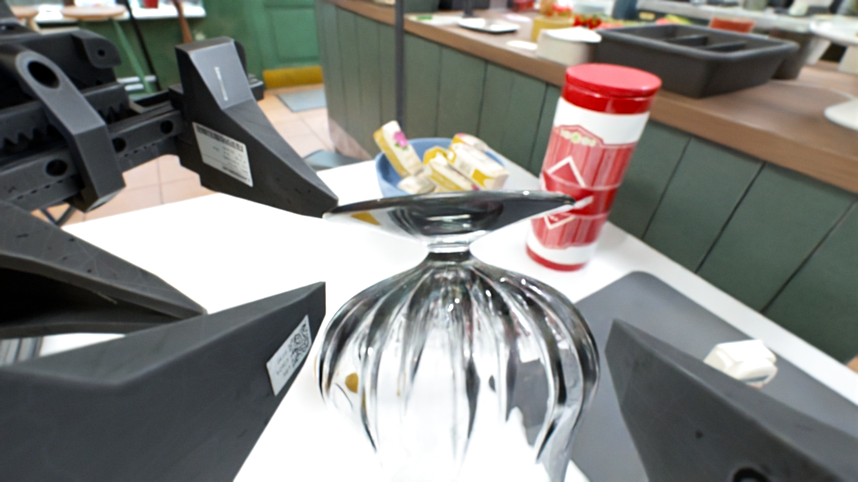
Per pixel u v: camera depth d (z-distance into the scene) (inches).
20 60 4.41
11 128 4.51
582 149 19.23
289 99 131.43
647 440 3.01
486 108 42.31
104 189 5.30
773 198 22.66
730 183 24.26
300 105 127.11
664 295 22.31
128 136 5.53
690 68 24.90
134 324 3.90
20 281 4.31
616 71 19.39
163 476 2.23
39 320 4.07
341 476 14.32
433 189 29.06
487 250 25.28
